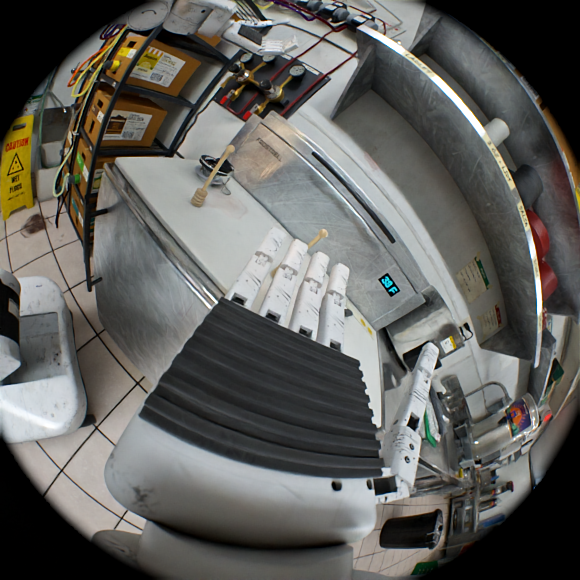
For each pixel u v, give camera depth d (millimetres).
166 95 410
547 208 216
